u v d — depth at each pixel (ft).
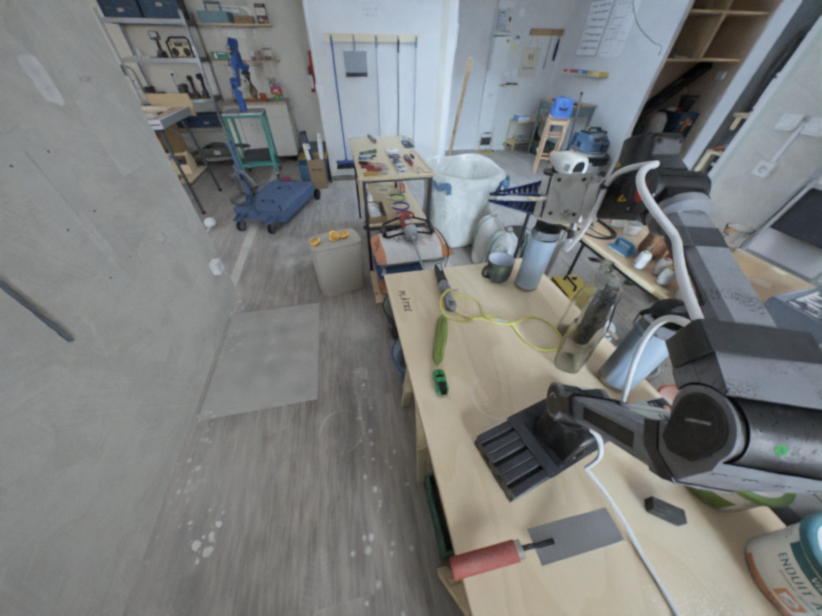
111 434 3.242
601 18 12.432
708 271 0.865
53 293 2.834
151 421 3.844
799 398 0.667
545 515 1.692
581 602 1.428
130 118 4.241
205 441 4.435
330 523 3.689
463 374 2.414
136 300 3.875
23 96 2.810
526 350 2.610
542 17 13.756
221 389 5.122
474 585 1.470
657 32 10.451
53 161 3.013
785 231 5.374
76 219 3.178
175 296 4.709
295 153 14.671
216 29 12.235
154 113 8.800
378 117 11.474
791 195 5.276
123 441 3.382
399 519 3.726
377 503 3.854
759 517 1.694
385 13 9.520
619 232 4.145
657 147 1.181
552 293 3.217
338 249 6.267
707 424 0.721
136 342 3.776
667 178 1.060
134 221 4.037
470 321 2.880
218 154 14.148
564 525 1.598
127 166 4.046
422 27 9.945
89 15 3.750
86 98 3.527
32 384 2.553
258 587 3.249
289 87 14.029
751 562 1.512
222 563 3.397
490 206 7.968
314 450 4.350
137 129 4.358
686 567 1.528
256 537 3.578
